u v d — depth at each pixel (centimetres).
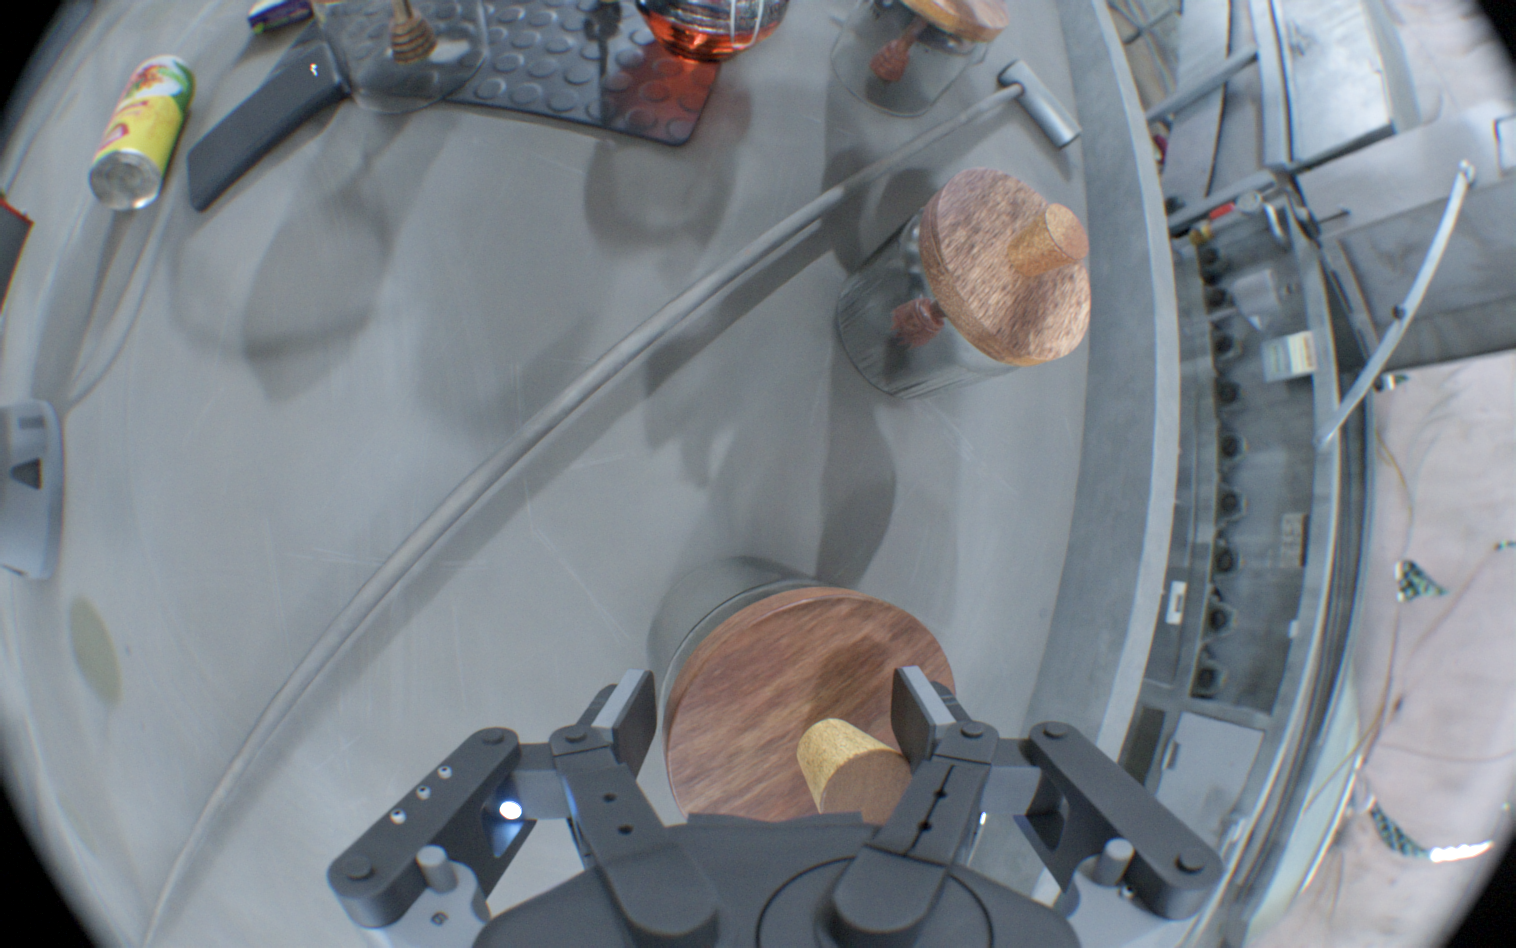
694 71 27.0
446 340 22.0
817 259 28.5
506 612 21.7
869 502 27.9
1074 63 41.0
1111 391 31.9
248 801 14.2
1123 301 32.1
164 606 14.1
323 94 18.2
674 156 26.5
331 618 18.6
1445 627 52.0
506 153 23.5
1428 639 59.2
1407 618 72.8
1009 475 31.1
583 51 24.9
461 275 22.4
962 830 5.8
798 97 29.6
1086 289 20.4
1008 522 30.8
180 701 13.5
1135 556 26.3
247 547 17.2
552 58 24.2
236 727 15.1
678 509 24.8
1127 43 192.2
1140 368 29.5
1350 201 45.3
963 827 5.8
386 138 21.2
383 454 20.5
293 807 15.5
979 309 18.0
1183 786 64.0
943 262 18.0
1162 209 31.5
